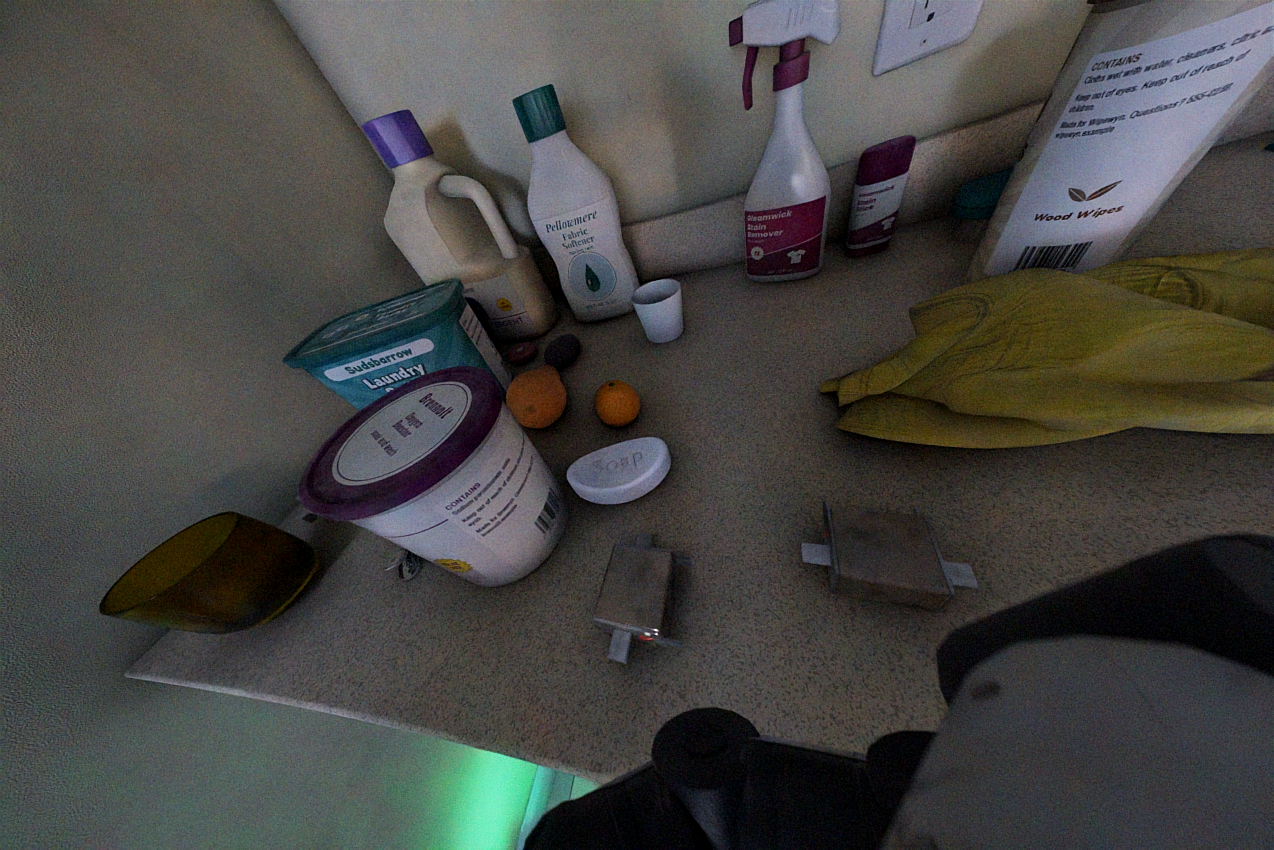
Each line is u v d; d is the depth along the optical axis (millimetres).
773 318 436
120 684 334
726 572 241
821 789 52
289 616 322
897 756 55
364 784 503
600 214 457
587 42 439
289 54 482
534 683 227
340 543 369
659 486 306
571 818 55
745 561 242
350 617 302
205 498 376
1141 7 237
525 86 478
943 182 462
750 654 206
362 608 305
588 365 481
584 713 209
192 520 368
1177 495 210
